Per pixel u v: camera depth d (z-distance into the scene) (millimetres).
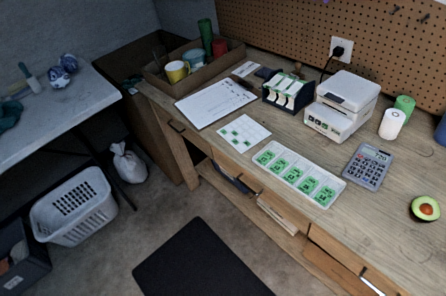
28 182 1786
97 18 1587
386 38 729
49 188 1933
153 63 1157
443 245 507
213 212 1692
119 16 1680
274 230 1341
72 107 1172
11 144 1049
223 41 1131
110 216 1719
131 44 1797
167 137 1404
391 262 508
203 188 1838
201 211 1710
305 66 1081
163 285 1403
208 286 1370
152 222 1703
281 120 865
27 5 1261
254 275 1378
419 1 593
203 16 1457
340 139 732
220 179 1624
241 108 941
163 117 1213
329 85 748
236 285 1355
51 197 1667
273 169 720
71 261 1571
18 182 1728
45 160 1809
